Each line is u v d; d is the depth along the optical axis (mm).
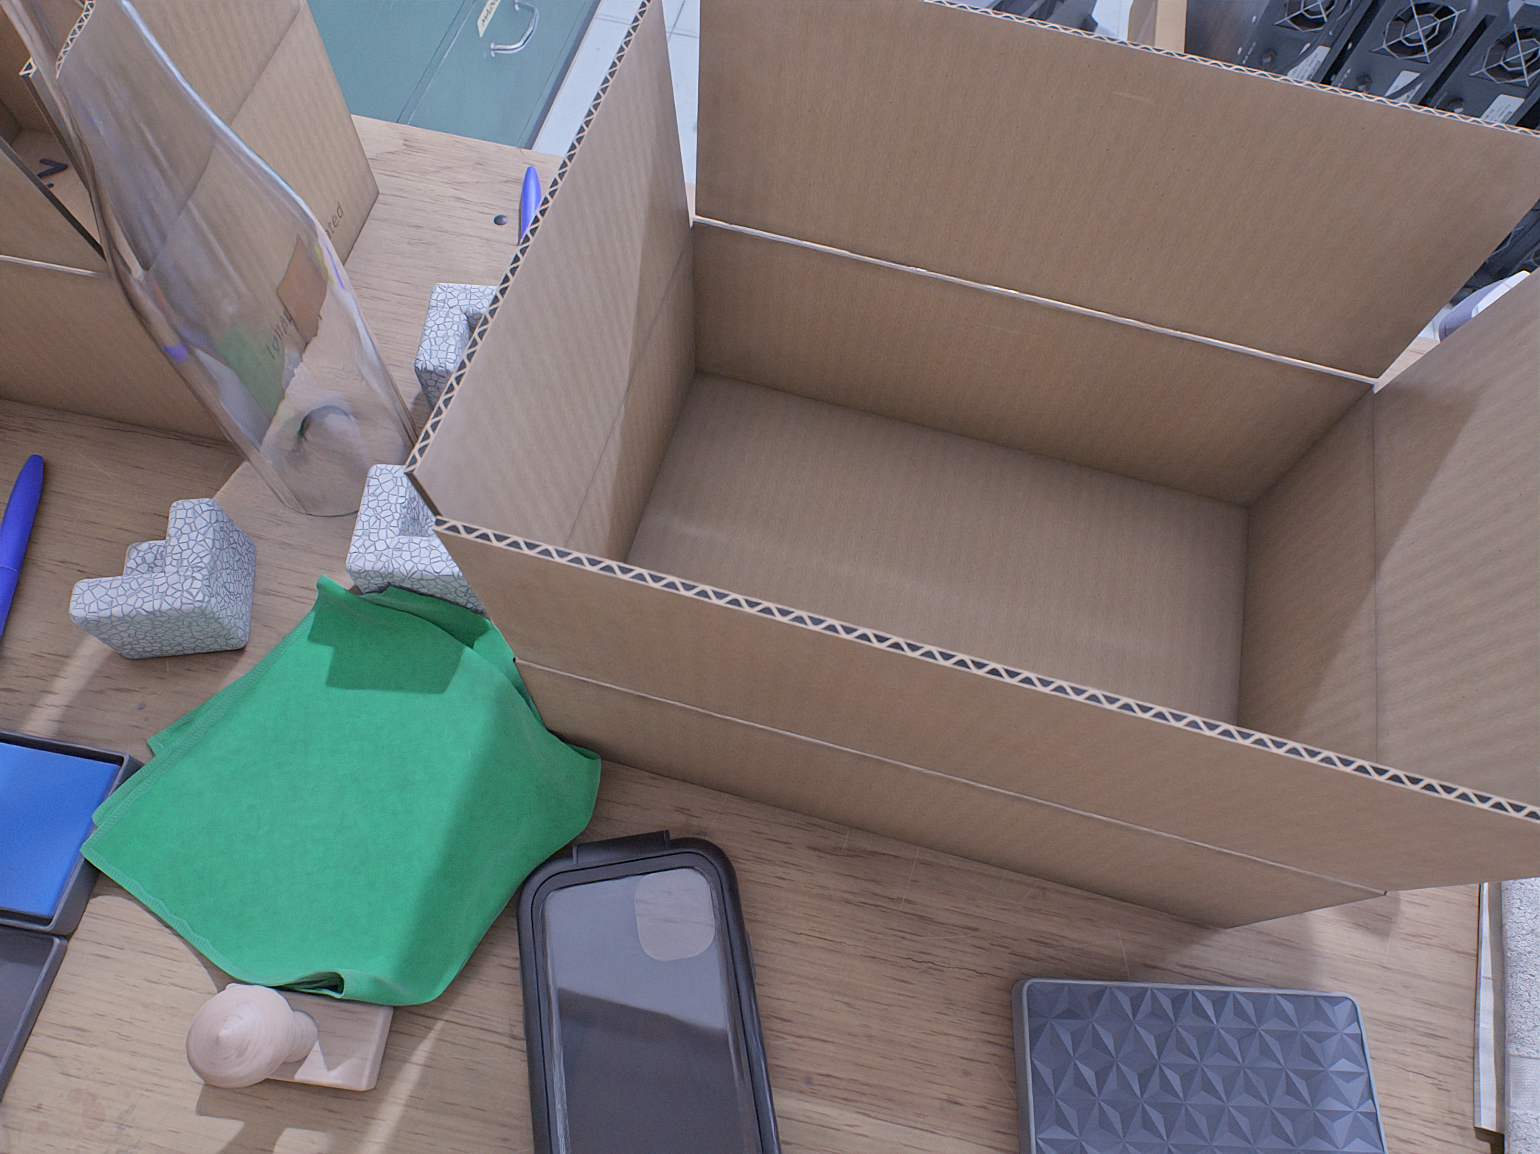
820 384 516
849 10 341
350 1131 380
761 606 235
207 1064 320
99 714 443
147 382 463
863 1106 393
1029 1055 389
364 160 555
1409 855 274
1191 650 478
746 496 502
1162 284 402
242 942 402
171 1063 386
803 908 424
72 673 450
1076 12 1865
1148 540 503
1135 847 350
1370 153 337
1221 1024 398
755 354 508
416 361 473
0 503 485
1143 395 460
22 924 389
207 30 400
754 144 395
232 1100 382
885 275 435
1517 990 404
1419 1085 406
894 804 382
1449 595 337
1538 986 400
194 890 410
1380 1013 417
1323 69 1496
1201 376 439
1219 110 338
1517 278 479
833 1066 398
